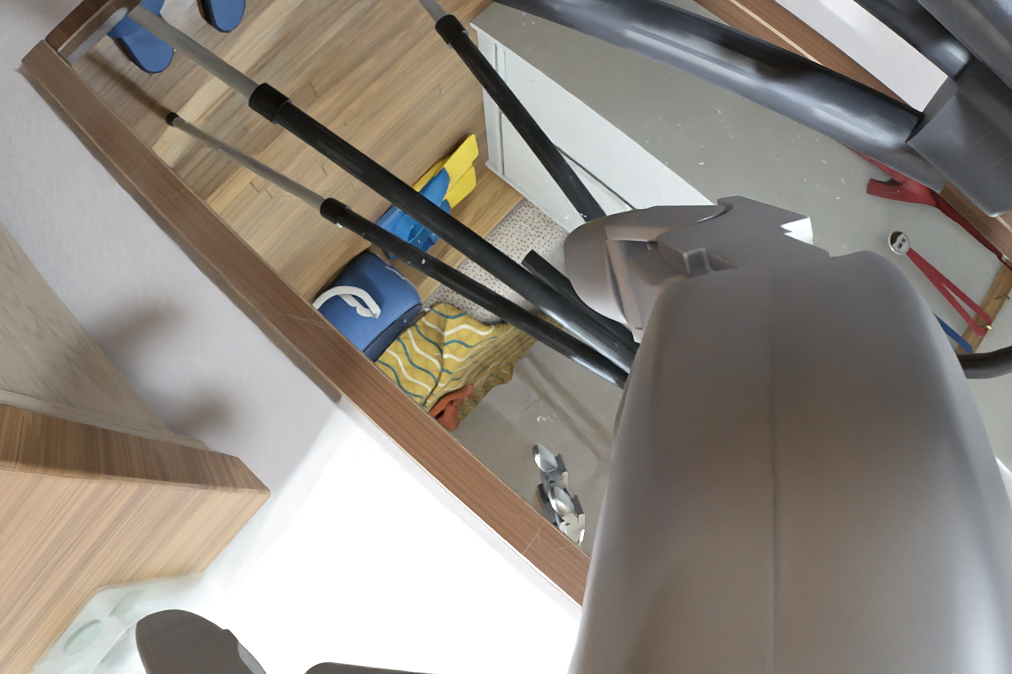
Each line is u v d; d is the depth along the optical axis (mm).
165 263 520
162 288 515
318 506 482
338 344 478
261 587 470
